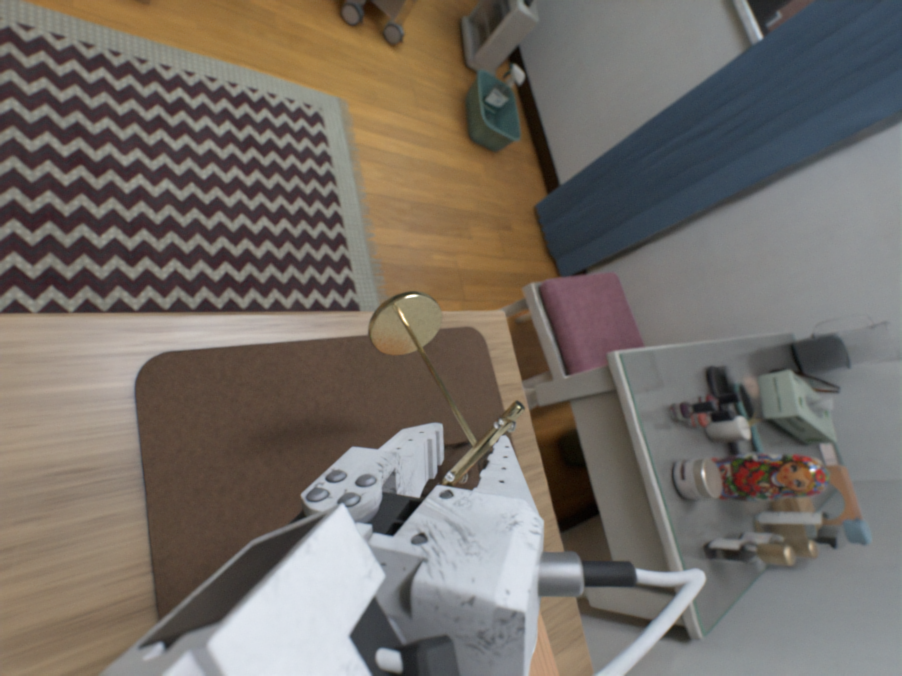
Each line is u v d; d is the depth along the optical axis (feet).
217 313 1.011
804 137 4.155
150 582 0.803
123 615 0.769
